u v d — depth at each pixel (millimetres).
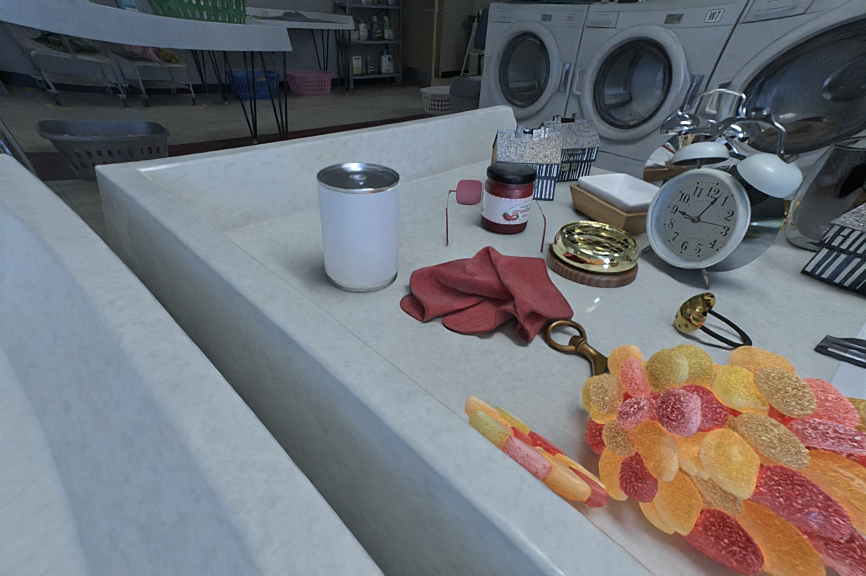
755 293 497
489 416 254
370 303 446
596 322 436
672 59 2173
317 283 473
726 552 243
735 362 271
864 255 489
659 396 276
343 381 243
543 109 2782
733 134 618
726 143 621
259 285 317
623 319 443
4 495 278
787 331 440
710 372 263
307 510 180
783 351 414
